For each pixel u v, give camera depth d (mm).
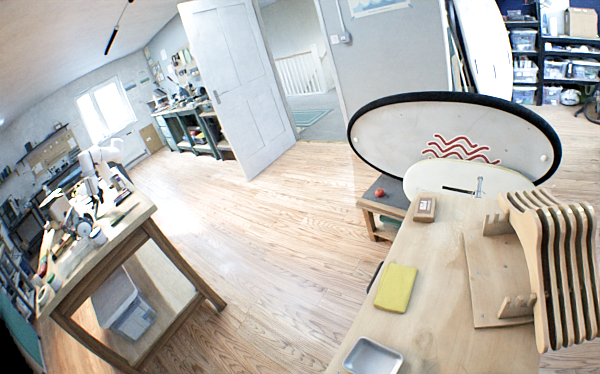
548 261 359
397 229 1491
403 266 576
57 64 1780
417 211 709
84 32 1648
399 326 451
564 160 1771
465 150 1184
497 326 385
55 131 2766
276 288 1415
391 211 1326
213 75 2199
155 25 3177
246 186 2611
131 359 729
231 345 1078
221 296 1396
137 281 1254
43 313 335
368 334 449
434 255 590
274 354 1026
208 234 1999
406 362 379
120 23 2165
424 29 1866
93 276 664
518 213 474
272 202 2252
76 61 2261
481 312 417
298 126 3884
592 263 321
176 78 4128
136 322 874
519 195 586
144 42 3890
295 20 5669
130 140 4329
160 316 1010
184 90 3255
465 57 3378
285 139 3149
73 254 666
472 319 420
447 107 1140
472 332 396
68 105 2995
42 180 2484
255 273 1546
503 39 2393
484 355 346
